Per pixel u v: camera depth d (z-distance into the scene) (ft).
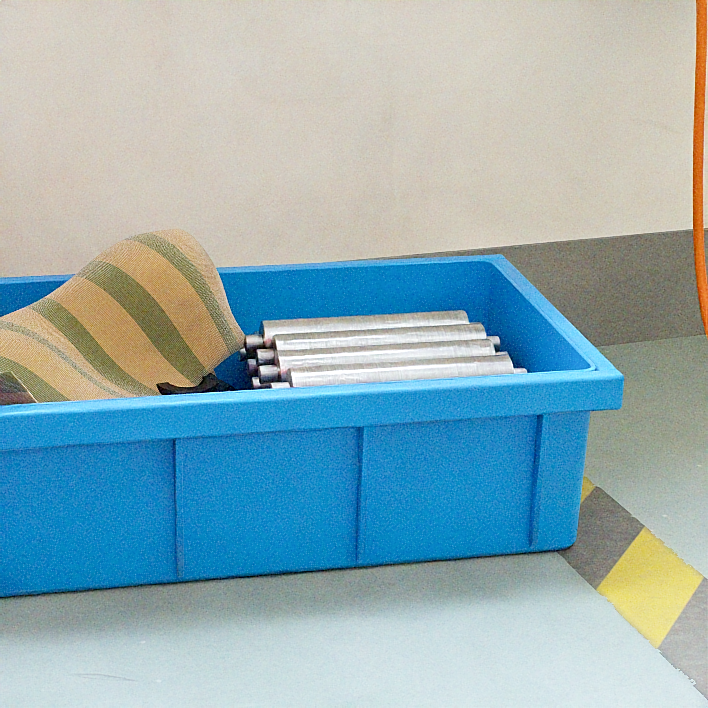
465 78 4.351
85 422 3.136
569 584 3.385
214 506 3.305
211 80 4.118
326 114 4.252
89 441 3.151
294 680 3.019
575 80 4.464
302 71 4.191
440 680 3.026
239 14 4.086
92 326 3.649
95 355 3.640
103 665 3.061
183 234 3.789
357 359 3.591
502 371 3.547
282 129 4.225
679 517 3.692
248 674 3.037
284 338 3.677
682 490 3.829
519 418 3.371
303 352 3.589
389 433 3.323
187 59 4.079
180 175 4.173
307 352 3.590
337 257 4.399
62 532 3.258
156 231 3.786
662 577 3.408
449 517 3.425
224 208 4.243
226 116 4.163
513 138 4.459
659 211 4.694
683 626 3.217
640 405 4.329
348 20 4.187
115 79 4.035
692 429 4.179
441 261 4.076
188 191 4.195
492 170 4.469
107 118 4.061
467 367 3.539
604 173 4.591
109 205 4.137
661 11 4.482
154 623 3.210
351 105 4.267
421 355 3.619
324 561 3.404
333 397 3.224
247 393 3.214
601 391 3.340
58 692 2.971
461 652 3.122
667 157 4.643
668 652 3.123
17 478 3.195
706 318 4.316
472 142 4.421
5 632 3.171
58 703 2.937
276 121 4.212
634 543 3.554
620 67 4.497
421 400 3.264
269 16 4.114
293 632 3.184
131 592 3.327
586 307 4.700
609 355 4.689
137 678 3.019
